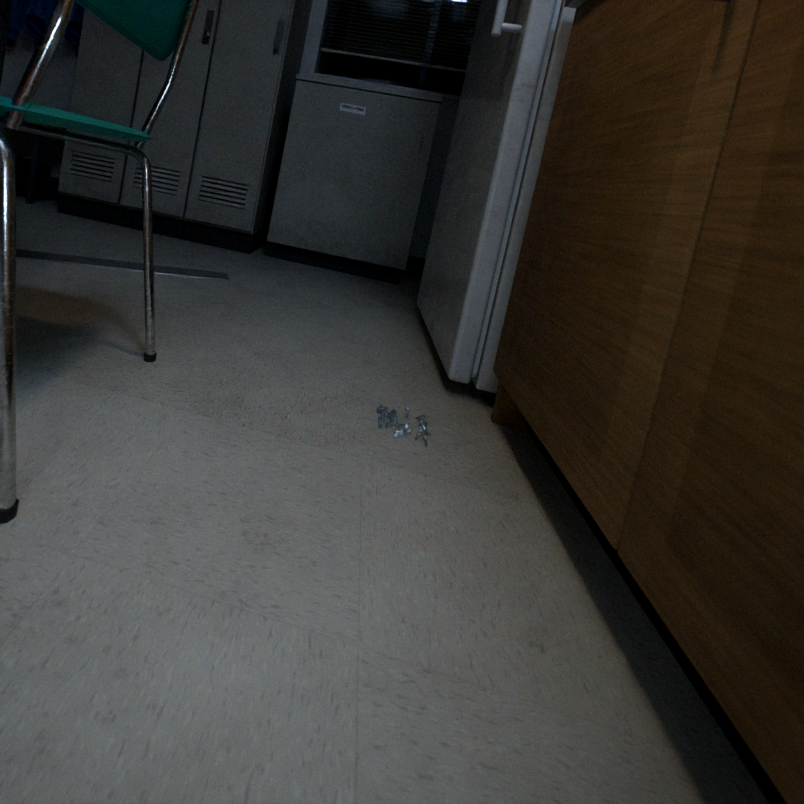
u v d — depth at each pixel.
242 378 0.933
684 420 0.426
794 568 0.307
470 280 1.008
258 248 2.403
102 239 1.936
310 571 0.509
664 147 0.535
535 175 0.973
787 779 0.288
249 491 0.615
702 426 0.404
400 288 2.094
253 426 0.770
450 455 0.796
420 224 2.498
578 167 0.746
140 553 0.491
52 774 0.311
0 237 0.486
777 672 0.305
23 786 0.303
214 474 0.635
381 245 2.119
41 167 2.611
